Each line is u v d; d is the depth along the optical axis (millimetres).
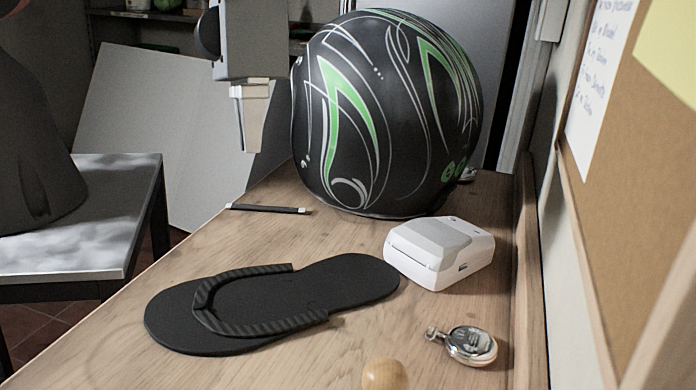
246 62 383
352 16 621
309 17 2824
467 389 392
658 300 155
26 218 677
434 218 574
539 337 387
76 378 383
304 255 563
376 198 623
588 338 278
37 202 705
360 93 565
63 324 1750
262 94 410
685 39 189
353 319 464
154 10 2884
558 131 448
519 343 412
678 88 182
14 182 665
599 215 258
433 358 422
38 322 1752
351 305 476
